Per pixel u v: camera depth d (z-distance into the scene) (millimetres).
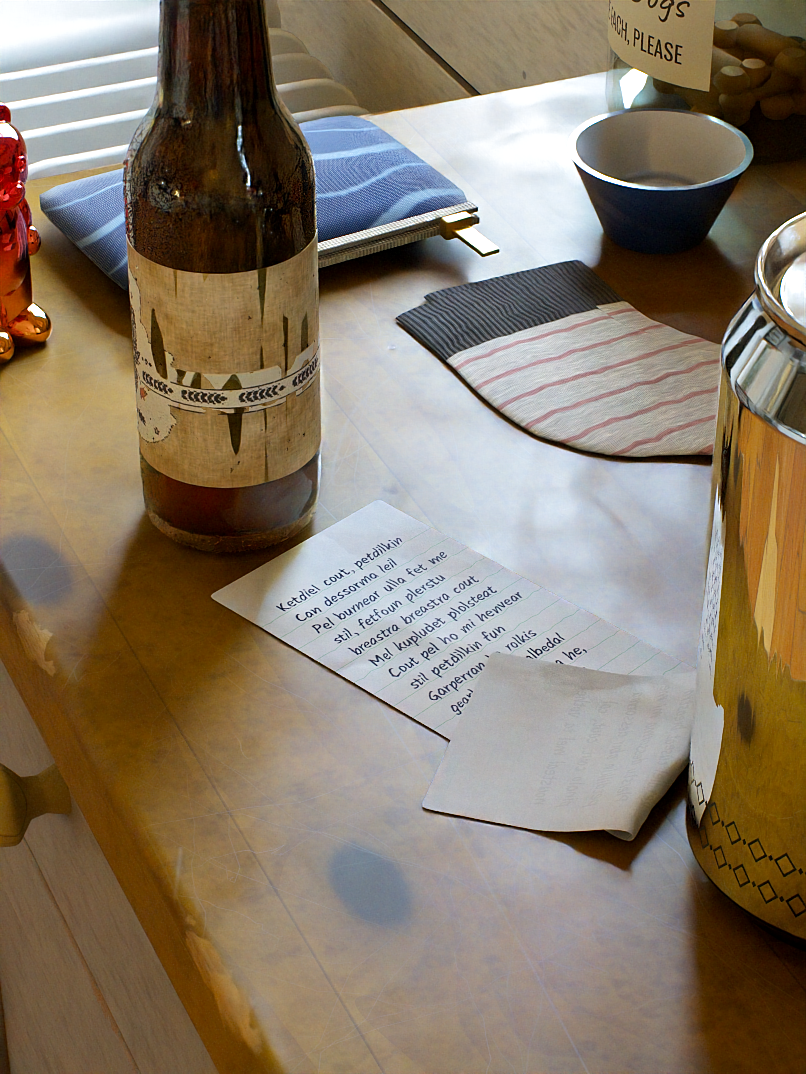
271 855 782
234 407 871
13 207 977
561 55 1504
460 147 1154
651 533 917
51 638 868
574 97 1194
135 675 852
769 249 686
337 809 799
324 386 995
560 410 973
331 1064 714
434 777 810
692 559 904
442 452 958
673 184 1100
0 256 988
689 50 1111
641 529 919
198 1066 893
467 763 815
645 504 931
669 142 1099
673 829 792
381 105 1771
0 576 898
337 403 985
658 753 809
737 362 678
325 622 874
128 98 1652
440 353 1011
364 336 1024
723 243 1084
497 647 863
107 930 978
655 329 1023
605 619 876
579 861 780
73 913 1029
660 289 1054
